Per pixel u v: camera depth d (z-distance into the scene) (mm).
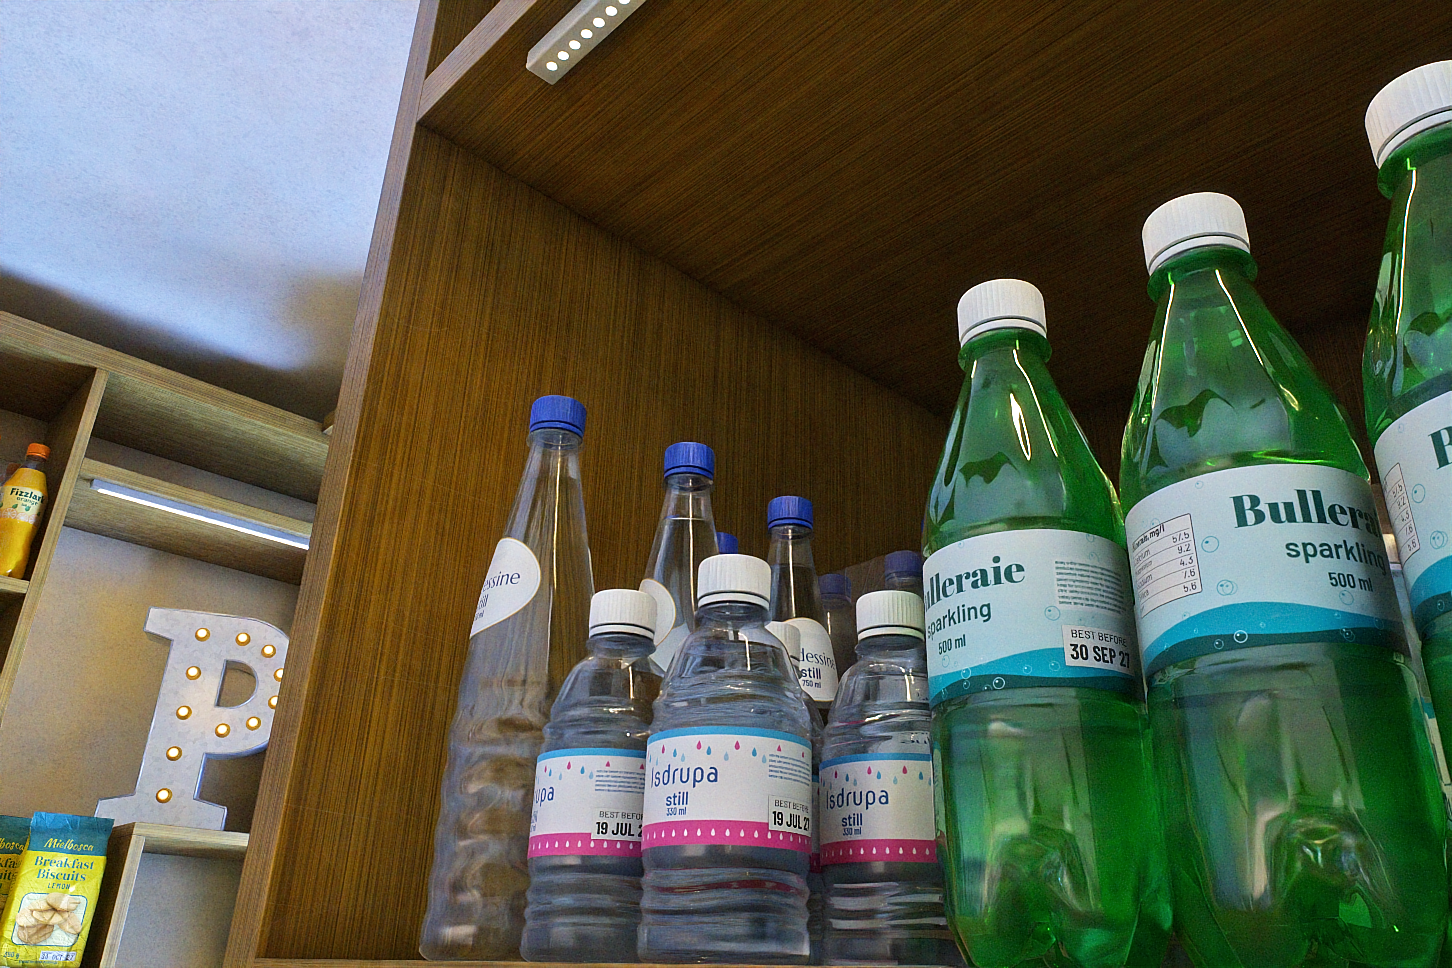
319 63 1394
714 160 807
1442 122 287
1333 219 849
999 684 315
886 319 993
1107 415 1121
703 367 920
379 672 642
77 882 1628
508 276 799
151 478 1847
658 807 407
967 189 829
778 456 955
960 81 731
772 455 950
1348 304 952
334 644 628
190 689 1886
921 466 1110
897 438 1094
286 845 578
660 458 854
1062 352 1036
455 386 738
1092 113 754
